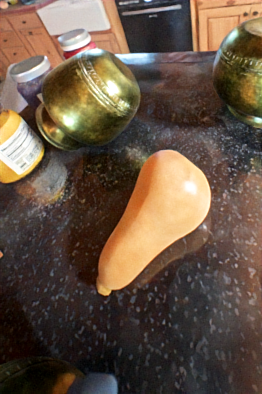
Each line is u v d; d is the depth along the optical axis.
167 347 0.128
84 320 0.145
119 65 0.257
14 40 2.122
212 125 0.263
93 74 0.207
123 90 0.218
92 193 0.222
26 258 0.185
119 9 1.517
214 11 1.324
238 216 0.176
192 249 0.164
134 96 0.234
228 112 0.275
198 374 0.118
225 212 0.180
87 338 0.138
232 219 0.175
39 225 0.206
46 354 0.136
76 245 0.184
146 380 0.120
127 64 0.453
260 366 0.115
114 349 0.131
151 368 0.123
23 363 0.085
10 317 0.155
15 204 0.231
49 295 0.160
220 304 0.137
